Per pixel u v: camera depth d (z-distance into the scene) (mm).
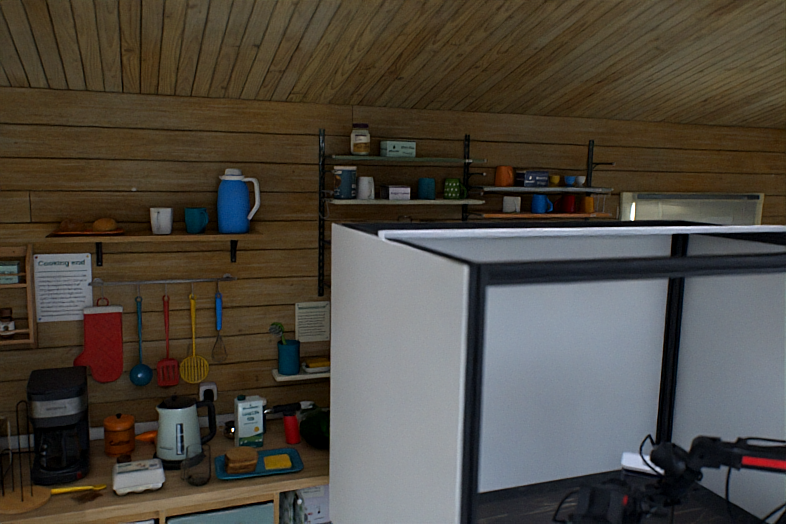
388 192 2800
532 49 2414
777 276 2120
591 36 2348
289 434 2623
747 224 3648
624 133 3333
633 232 1878
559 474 2450
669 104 3143
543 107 3047
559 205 3257
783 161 3734
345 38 2215
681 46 2489
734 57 2634
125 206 2569
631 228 1876
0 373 2497
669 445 1717
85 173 2505
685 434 2499
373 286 1679
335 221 2872
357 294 1803
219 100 2637
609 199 3356
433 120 2966
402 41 2269
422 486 1424
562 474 2455
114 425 2464
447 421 1297
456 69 2540
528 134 3143
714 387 2366
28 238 2468
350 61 2396
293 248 2826
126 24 2013
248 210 2601
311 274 2866
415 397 1445
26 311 2499
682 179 3502
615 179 3352
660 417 2562
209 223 2688
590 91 2889
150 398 2705
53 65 2246
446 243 2162
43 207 2471
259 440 2591
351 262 1845
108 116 2505
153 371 2691
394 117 2900
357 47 2288
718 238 2330
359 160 2871
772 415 2152
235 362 2810
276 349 2858
